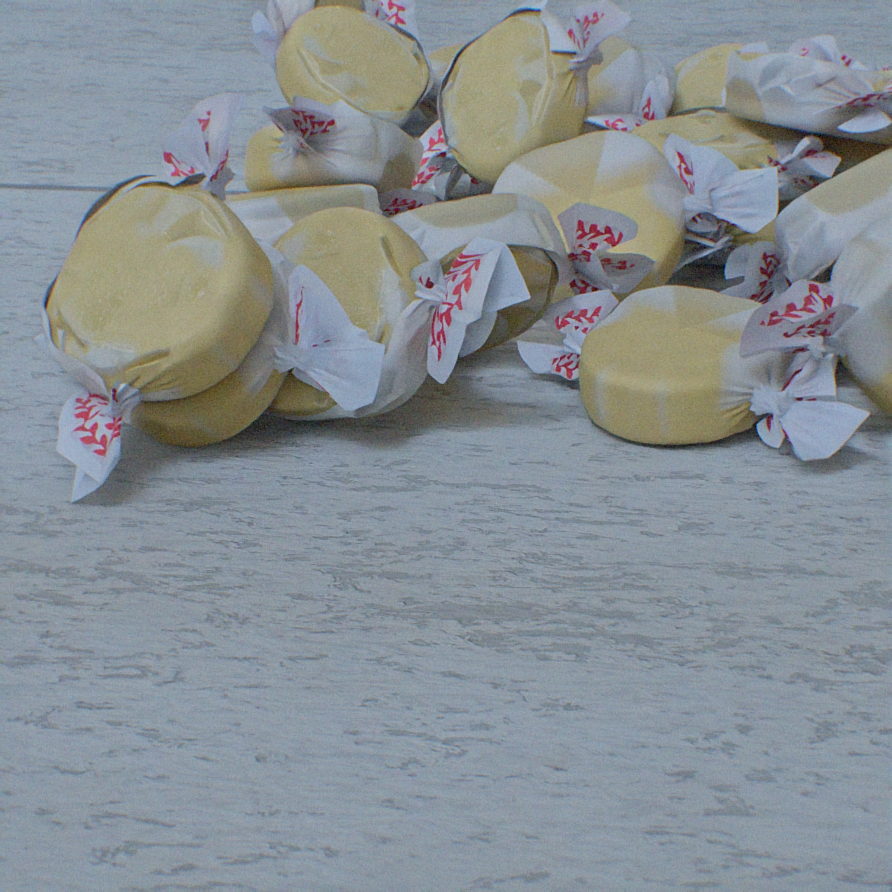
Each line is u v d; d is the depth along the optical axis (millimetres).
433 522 297
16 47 568
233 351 304
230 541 292
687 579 281
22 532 295
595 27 405
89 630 268
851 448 321
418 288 319
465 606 274
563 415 333
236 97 318
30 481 310
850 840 225
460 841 225
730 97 394
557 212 373
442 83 430
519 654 263
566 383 345
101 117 501
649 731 246
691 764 239
